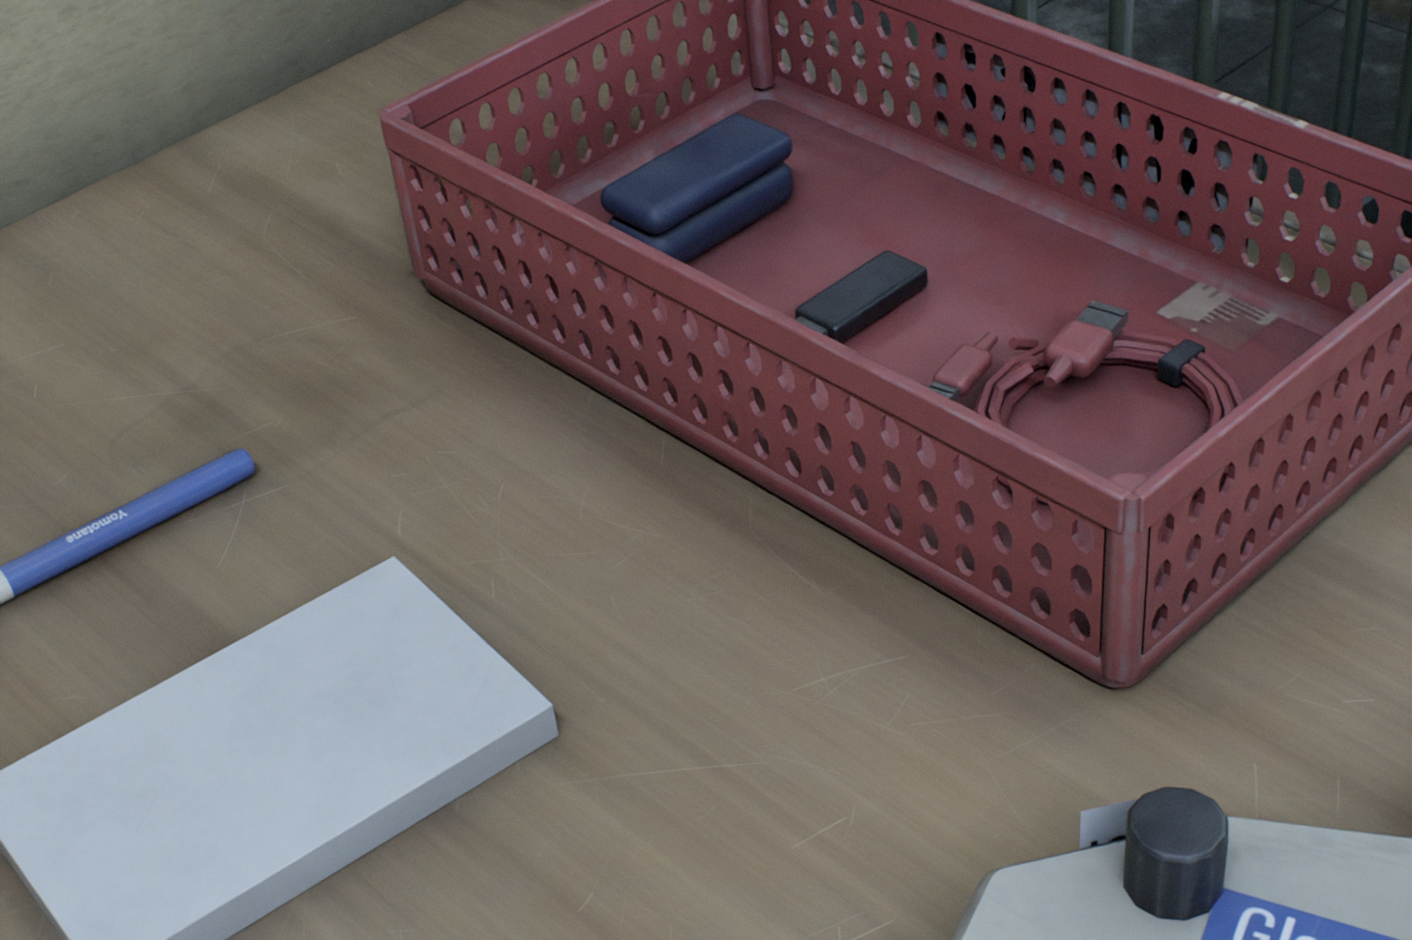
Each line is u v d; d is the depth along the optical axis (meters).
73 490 0.646
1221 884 0.447
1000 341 0.660
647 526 0.610
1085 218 0.703
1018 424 0.627
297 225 0.754
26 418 0.677
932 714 0.543
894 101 0.743
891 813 0.518
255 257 0.740
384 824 0.522
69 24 0.780
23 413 0.680
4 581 0.602
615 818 0.525
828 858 0.509
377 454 0.647
